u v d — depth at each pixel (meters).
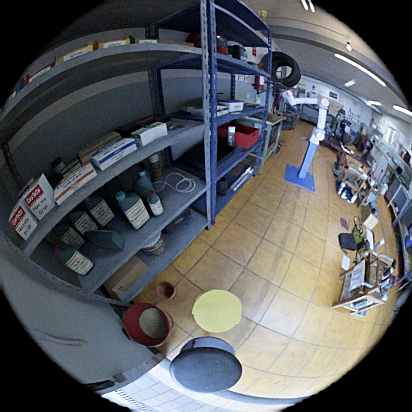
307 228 1.212
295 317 0.650
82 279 0.442
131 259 0.788
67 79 0.168
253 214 1.382
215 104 0.599
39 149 0.294
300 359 0.340
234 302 0.632
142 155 0.444
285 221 1.298
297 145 2.717
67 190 0.276
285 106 3.748
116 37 0.251
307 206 1.422
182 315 0.755
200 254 1.107
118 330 0.455
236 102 0.810
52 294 0.223
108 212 0.669
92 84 0.375
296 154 2.367
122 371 0.147
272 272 0.955
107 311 0.554
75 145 0.482
